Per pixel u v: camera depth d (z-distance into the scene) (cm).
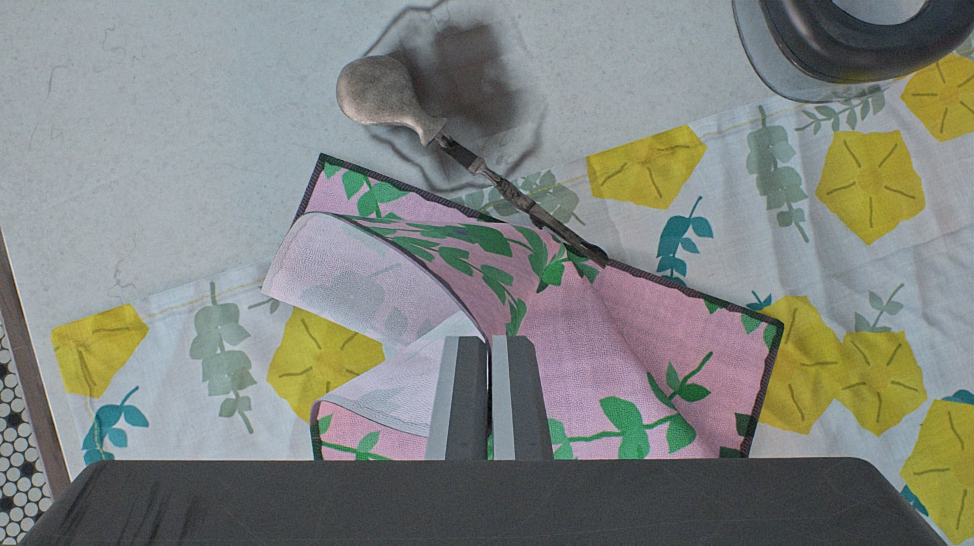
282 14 30.9
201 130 30.1
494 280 18.9
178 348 29.0
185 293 29.3
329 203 29.9
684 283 30.4
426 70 30.9
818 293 30.6
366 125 30.5
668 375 29.8
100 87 30.1
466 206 30.2
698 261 30.5
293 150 30.3
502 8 31.4
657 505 6.6
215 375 29.0
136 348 28.9
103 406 28.6
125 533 6.2
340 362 29.3
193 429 28.7
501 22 31.4
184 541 6.1
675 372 29.8
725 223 30.8
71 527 6.3
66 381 28.7
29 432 99.4
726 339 30.1
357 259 27.7
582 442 28.1
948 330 30.8
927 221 31.3
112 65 30.3
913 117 31.8
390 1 31.2
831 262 30.8
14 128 29.8
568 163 30.6
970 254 31.2
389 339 28.9
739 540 6.1
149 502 6.6
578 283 29.4
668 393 29.7
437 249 19.2
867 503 6.5
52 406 28.6
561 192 30.5
